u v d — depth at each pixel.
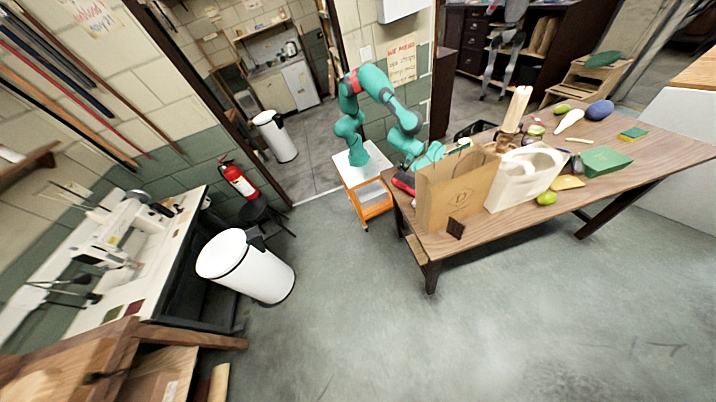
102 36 1.077
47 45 1.015
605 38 1.937
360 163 1.511
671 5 1.546
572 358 1.038
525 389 1.012
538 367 1.049
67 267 1.128
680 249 1.203
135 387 1.002
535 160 0.835
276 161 3.182
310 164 2.868
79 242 1.186
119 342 0.814
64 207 1.202
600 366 0.997
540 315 1.178
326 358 1.318
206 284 1.954
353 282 1.598
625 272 1.202
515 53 2.284
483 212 0.880
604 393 0.942
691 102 1.026
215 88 3.585
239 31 3.427
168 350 1.206
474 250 1.512
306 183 2.603
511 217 0.832
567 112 1.138
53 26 1.014
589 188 0.825
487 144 1.094
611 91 2.027
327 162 2.787
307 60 4.070
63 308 1.062
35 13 0.974
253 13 3.413
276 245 2.058
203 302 1.847
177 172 1.709
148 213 1.315
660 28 1.627
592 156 0.860
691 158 0.795
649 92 2.065
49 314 1.013
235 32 3.522
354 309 1.467
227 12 3.330
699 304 1.043
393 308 1.404
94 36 1.070
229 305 1.659
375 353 1.267
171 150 1.572
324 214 2.162
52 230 1.124
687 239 1.225
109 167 1.510
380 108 1.759
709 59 1.081
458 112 2.734
